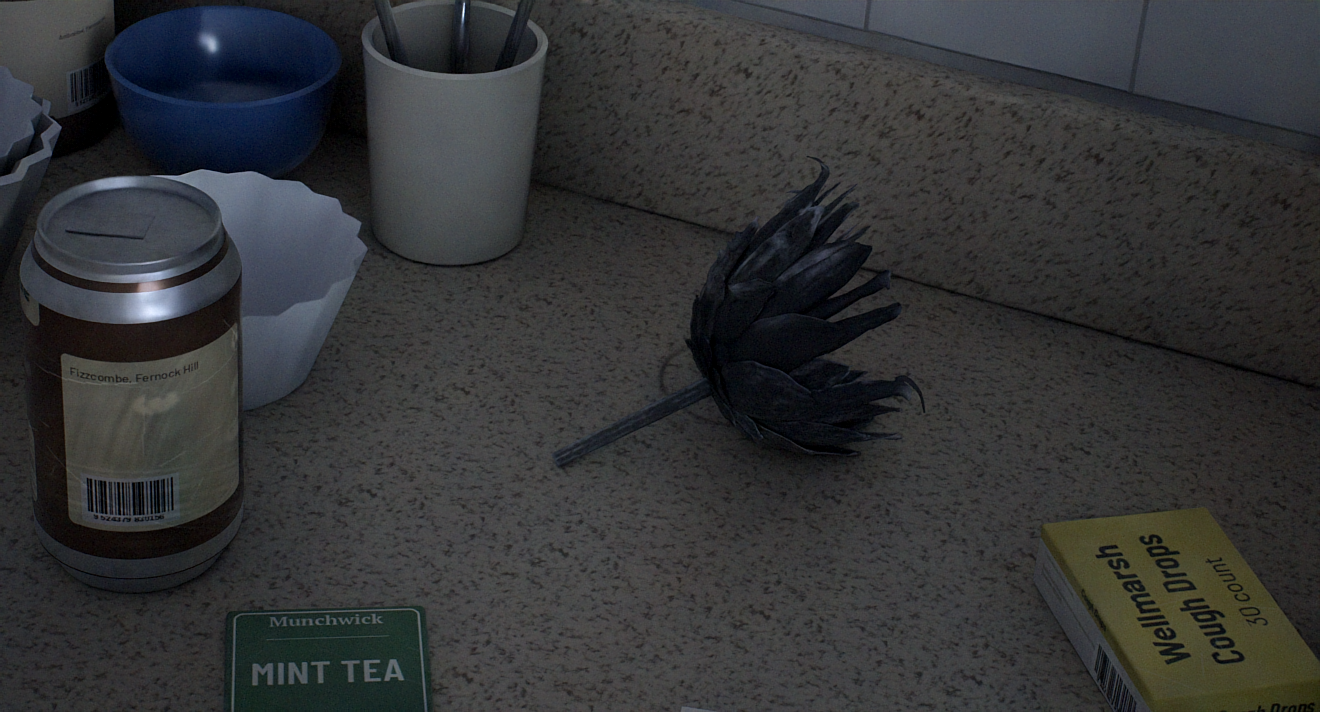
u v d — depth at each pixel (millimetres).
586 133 1031
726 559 834
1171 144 937
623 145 1027
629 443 889
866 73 971
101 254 743
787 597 819
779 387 844
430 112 948
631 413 906
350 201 1026
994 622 816
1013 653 803
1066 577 808
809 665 789
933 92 964
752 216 1018
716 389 867
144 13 1089
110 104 1055
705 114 1006
